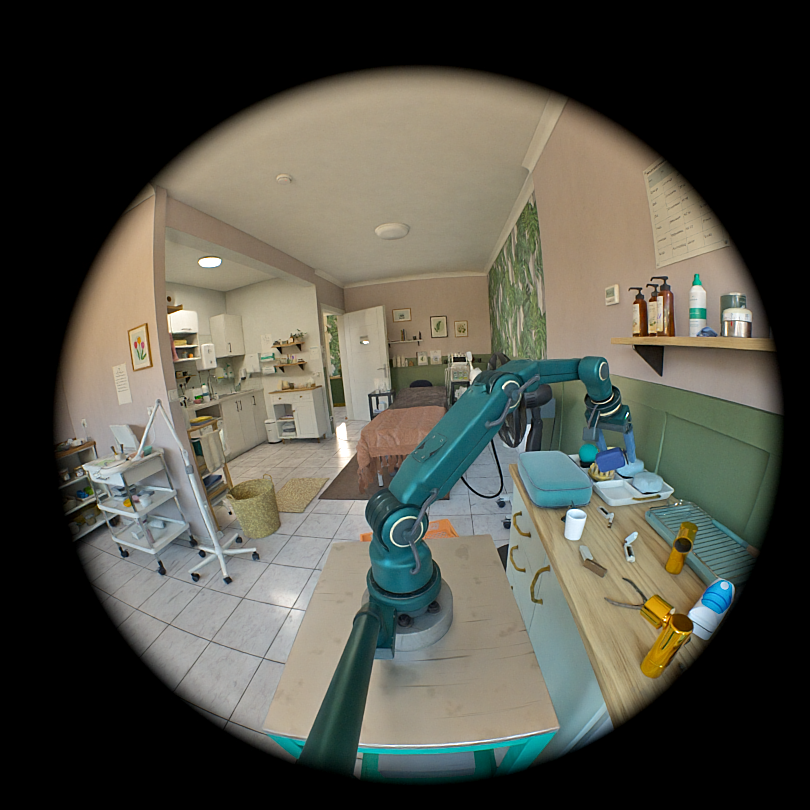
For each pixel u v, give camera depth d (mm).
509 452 3329
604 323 1109
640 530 575
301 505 2389
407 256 3742
